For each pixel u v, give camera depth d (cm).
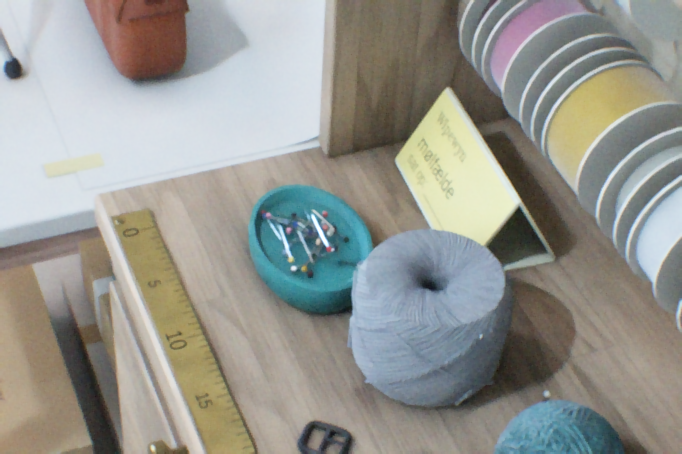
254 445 76.8
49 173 118.4
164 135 122.9
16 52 131.3
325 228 87.1
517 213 91.9
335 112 93.0
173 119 124.6
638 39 88.6
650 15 69.6
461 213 88.0
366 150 96.4
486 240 85.5
